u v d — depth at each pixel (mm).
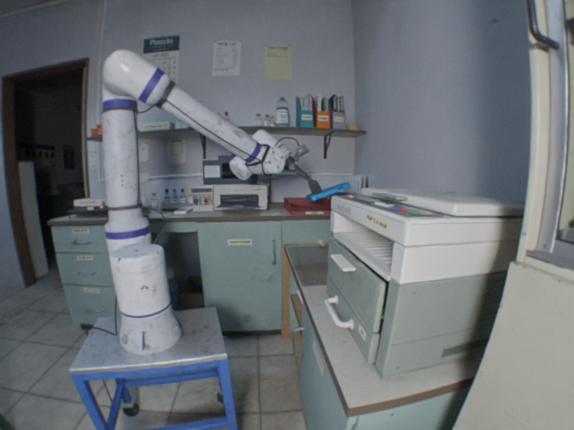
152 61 1649
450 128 896
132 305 615
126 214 744
